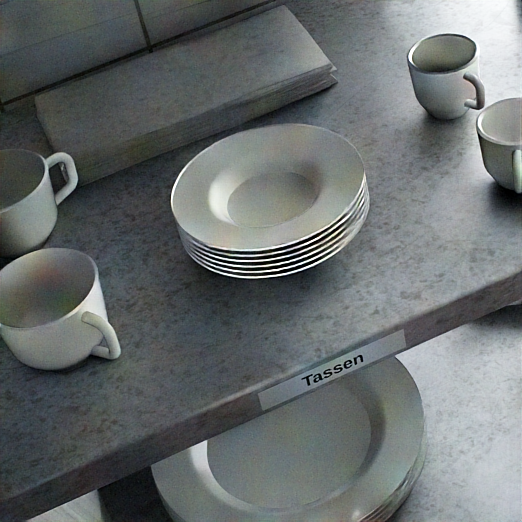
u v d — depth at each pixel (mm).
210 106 1033
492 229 896
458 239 895
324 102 1052
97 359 874
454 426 1217
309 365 834
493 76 1034
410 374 1213
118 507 1222
